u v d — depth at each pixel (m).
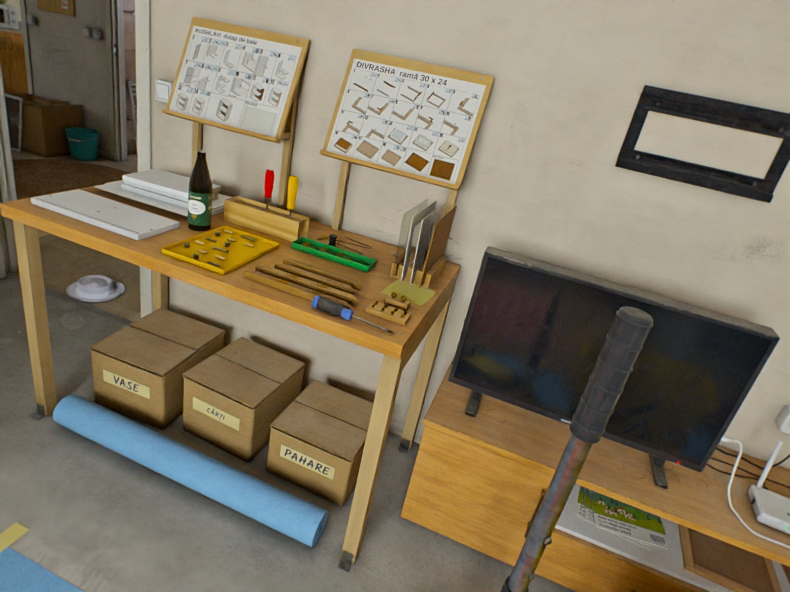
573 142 1.432
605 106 1.375
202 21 1.674
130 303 2.524
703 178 1.337
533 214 1.537
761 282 1.385
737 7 1.208
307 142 1.717
